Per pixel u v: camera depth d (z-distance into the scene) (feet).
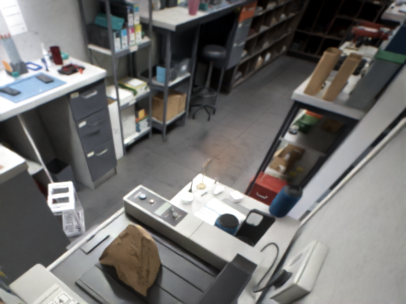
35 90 4.033
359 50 5.047
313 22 12.441
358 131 3.559
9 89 3.958
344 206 1.567
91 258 1.220
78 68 4.473
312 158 7.017
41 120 5.541
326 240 1.447
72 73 4.453
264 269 1.984
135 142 8.017
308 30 12.292
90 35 5.261
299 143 4.982
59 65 4.666
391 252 0.760
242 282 1.041
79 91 4.483
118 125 6.608
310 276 1.183
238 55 8.736
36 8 4.338
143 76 6.923
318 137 5.142
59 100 4.586
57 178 5.667
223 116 9.225
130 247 0.910
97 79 4.591
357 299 0.763
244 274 1.064
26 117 5.231
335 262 1.111
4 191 2.483
